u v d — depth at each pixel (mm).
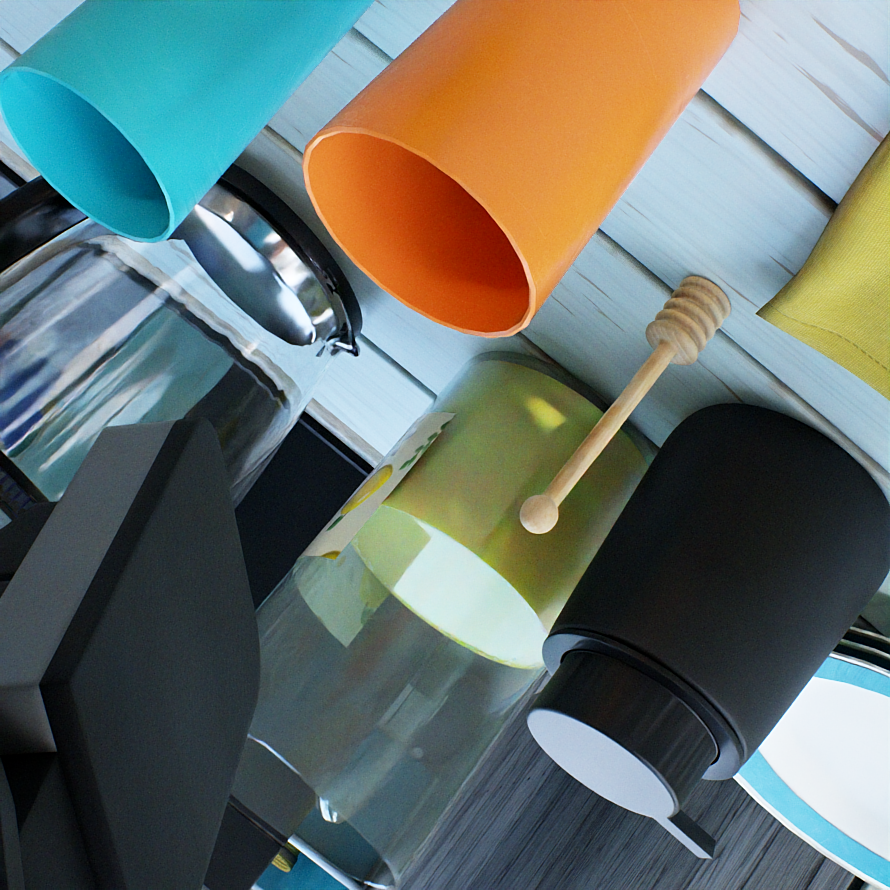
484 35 441
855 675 685
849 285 539
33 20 753
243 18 532
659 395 678
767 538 601
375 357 807
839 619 617
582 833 2277
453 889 2660
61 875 85
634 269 622
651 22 454
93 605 92
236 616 120
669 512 615
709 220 572
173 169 521
